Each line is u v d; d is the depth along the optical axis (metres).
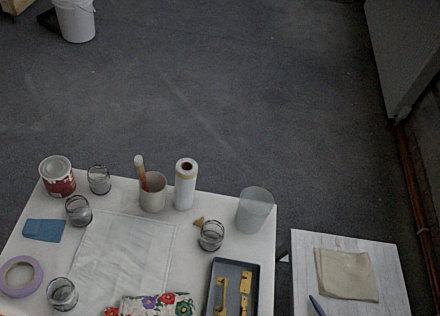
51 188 1.052
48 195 1.100
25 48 2.729
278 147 2.289
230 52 2.843
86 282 0.950
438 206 1.854
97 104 2.423
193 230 1.058
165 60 2.739
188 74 2.658
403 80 2.226
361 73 2.780
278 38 2.992
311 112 2.494
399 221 2.018
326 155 2.273
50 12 2.939
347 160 2.258
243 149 2.263
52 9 2.968
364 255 1.287
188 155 2.210
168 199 1.115
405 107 2.182
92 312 0.907
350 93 2.635
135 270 0.976
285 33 3.040
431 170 1.965
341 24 3.171
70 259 0.985
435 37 1.959
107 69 2.640
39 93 2.454
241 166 2.183
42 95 2.444
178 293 0.913
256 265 0.979
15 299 0.916
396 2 2.514
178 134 2.306
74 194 1.107
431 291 1.790
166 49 2.819
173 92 2.535
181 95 2.521
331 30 3.106
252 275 0.985
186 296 0.902
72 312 0.904
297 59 2.838
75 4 2.542
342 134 2.388
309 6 3.318
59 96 2.448
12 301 0.913
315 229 1.958
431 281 1.766
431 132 2.026
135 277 0.965
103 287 0.945
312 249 1.321
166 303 0.896
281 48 2.912
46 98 2.429
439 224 1.822
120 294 0.937
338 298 1.220
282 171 2.178
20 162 2.109
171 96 2.510
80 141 2.227
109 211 1.078
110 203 1.095
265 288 0.969
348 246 1.335
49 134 2.246
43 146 2.188
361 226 1.985
